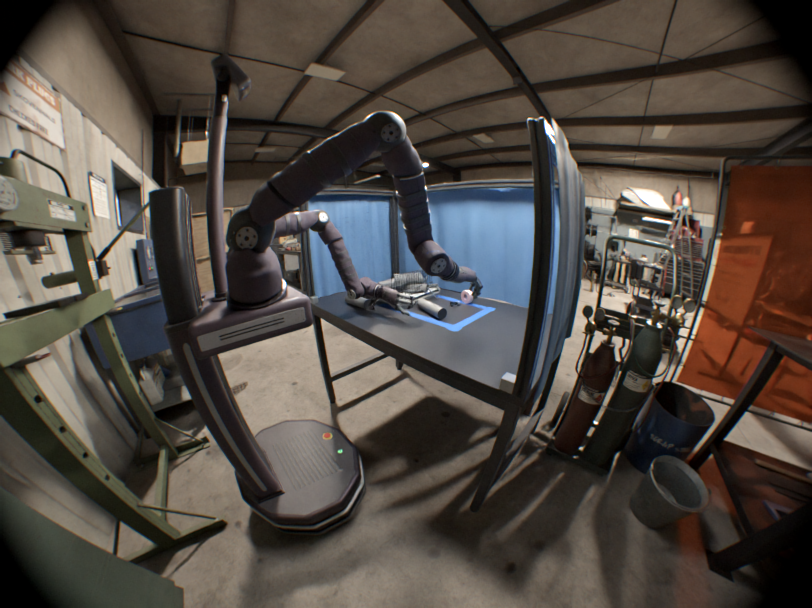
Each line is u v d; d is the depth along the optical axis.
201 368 0.462
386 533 0.724
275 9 1.158
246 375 1.863
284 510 0.600
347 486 0.757
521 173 6.932
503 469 0.825
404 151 0.448
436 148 6.643
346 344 2.503
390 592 0.461
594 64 1.579
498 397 0.600
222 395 0.519
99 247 0.856
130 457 0.697
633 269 4.905
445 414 1.503
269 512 0.576
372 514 0.821
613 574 0.350
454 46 2.028
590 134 3.471
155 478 0.670
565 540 0.545
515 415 0.579
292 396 1.658
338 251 1.005
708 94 1.065
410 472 1.072
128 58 0.938
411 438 1.314
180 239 0.385
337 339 2.615
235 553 0.495
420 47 2.104
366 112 4.297
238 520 0.646
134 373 1.128
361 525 0.759
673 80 1.197
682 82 1.151
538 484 0.874
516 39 1.639
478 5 1.229
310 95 3.263
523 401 0.544
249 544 0.553
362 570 0.544
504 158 6.648
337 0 1.205
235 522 0.631
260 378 1.844
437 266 0.643
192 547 0.449
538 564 0.486
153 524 0.378
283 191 0.392
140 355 0.874
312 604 0.388
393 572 0.542
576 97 2.456
